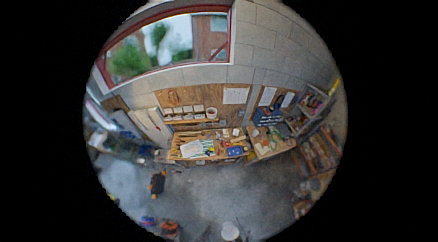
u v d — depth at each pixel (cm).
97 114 77.5
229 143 107.0
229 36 52.4
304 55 44.8
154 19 30.8
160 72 58.6
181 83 70.6
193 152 96.5
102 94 49.8
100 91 45.5
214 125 120.4
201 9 33.9
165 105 84.9
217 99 87.0
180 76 65.4
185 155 92.9
